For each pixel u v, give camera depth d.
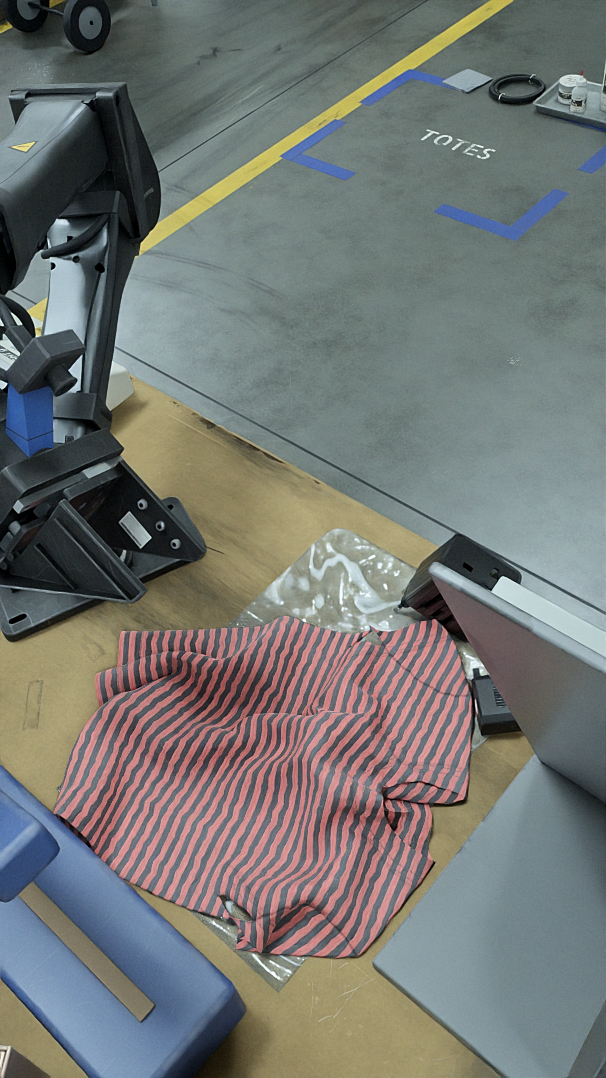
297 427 2.261
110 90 0.743
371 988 0.629
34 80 3.593
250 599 0.840
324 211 2.827
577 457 2.107
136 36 3.743
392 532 0.870
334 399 2.309
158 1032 0.569
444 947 0.628
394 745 0.729
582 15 3.448
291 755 0.710
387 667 0.776
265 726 0.737
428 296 2.521
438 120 3.089
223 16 3.774
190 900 0.674
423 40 3.458
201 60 3.549
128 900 0.621
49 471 0.586
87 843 0.702
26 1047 0.628
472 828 0.689
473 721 0.742
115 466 0.632
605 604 1.858
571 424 2.172
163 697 0.761
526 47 3.340
